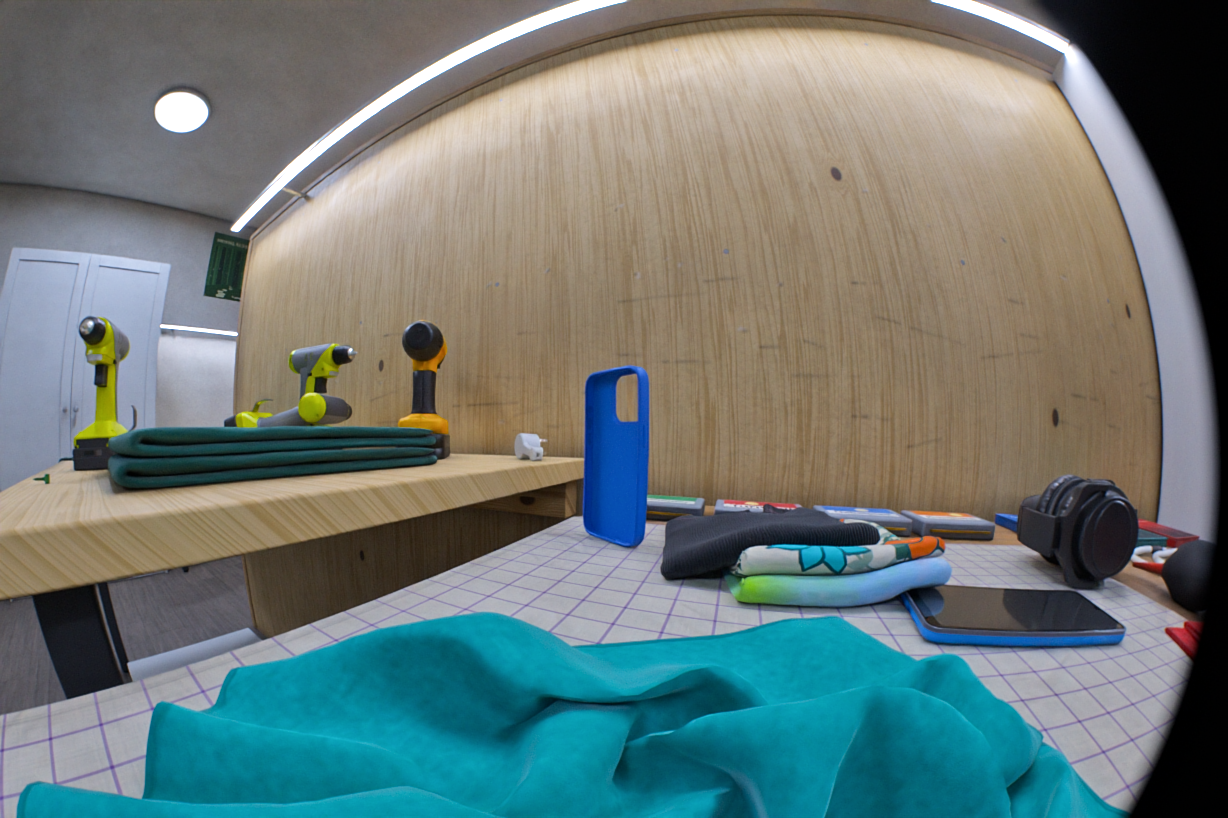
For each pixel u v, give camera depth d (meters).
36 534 0.084
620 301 0.577
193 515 0.155
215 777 0.060
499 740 0.101
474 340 0.725
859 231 0.364
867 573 0.164
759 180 0.432
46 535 0.089
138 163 1.313
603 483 0.357
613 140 0.543
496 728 0.107
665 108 0.483
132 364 1.632
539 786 0.066
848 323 0.400
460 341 0.742
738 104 0.415
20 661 0.616
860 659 0.100
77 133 0.761
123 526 0.123
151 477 0.202
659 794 0.074
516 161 0.646
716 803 0.059
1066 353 0.165
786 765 0.052
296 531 0.209
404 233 0.811
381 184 0.853
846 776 0.051
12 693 0.461
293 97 1.315
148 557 0.134
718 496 0.524
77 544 0.102
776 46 0.337
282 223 1.152
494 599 0.217
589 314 0.605
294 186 2.183
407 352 0.541
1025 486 0.244
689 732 0.075
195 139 1.359
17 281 0.841
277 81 1.159
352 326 0.918
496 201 0.678
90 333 0.297
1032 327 0.208
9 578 0.070
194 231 2.171
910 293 0.337
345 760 0.078
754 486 0.495
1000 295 0.239
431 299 0.776
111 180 1.318
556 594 0.224
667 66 0.459
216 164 1.669
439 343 0.543
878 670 0.092
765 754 0.057
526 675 0.102
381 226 0.853
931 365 0.335
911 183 0.291
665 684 0.096
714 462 0.524
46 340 1.106
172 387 2.277
